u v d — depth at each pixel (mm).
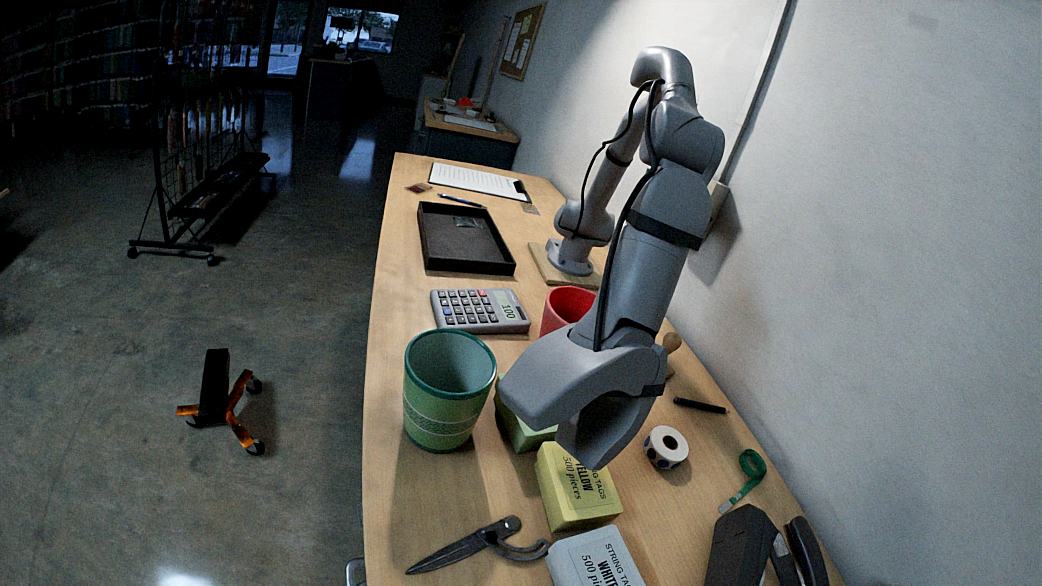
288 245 2033
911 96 282
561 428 356
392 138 4635
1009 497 120
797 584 291
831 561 325
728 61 615
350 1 5867
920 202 296
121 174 2078
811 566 272
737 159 615
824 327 442
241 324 1430
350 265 2059
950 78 214
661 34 813
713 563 309
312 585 746
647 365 296
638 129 539
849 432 375
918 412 281
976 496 167
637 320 298
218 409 857
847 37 358
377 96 7271
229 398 1041
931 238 283
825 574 262
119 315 1132
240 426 976
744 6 549
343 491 1032
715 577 289
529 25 1828
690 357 668
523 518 338
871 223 372
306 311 1647
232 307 1487
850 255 406
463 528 313
